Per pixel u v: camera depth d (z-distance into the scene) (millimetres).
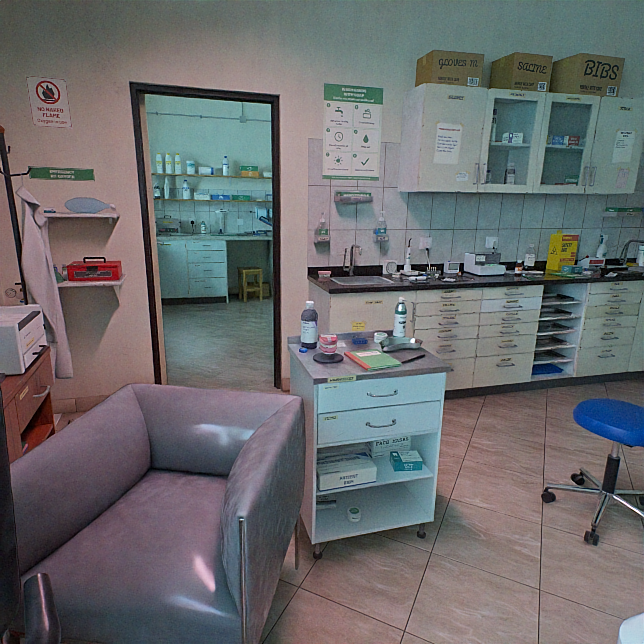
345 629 1630
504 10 3335
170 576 1235
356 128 3240
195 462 1644
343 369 1775
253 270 6489
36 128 2742
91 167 2864
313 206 3292
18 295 2762
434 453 1962
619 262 4081
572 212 3909
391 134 3327
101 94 2787
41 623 824
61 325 2590
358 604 1728
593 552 2015
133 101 2875
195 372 3924
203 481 1598
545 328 3651
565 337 3739
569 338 3702
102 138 2843
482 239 3737
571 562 1955
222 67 2927
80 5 2661
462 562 1935
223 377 3826
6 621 866
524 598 1775
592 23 3545
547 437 2961
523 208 3770
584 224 3972
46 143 2773
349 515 1997
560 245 3778
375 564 1913
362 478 1891
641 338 3775
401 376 1789
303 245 3348
